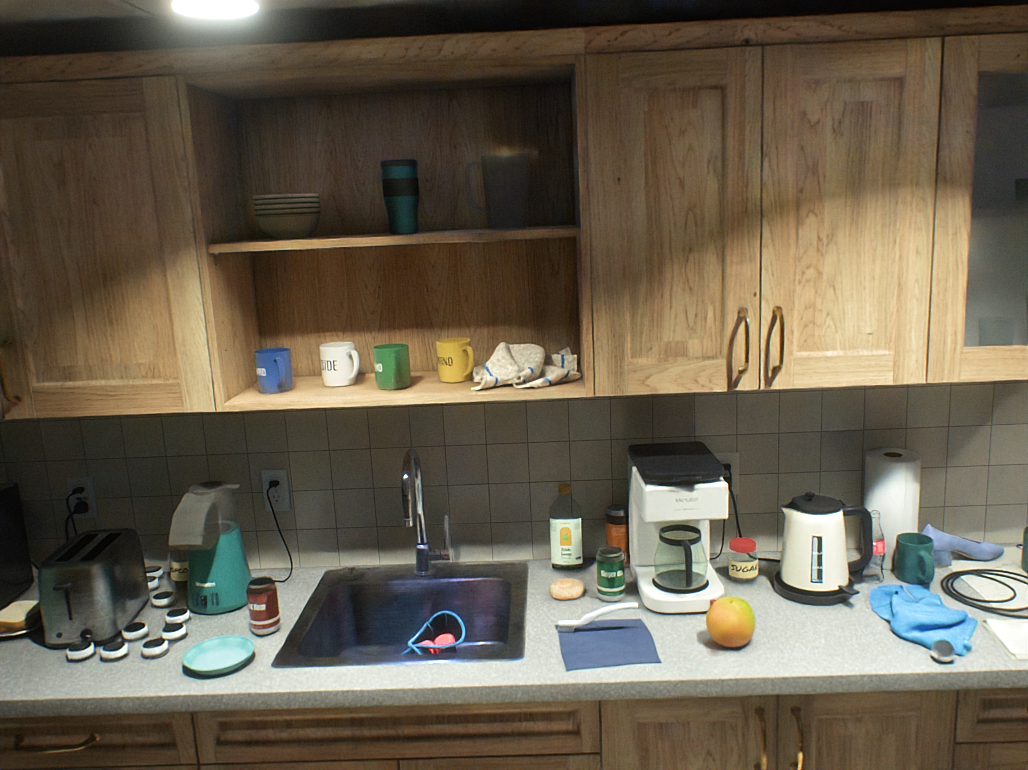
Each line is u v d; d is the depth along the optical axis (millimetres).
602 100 1790
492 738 1803
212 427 2277
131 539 2100
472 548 2331
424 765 1817
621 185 1824
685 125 1798
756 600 2041
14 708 1765
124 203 1854
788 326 1877
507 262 2149
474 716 1799
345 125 2091
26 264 1888
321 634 2096
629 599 2076
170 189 1844
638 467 1997
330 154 2105
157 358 1921
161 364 1925
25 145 1833
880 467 2137
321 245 1874
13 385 1938
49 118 1821
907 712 1771
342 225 2139
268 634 1981
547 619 1995
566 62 1777
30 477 2315
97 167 1839
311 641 2015
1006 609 1929
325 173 2115
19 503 2250
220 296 1943
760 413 2240
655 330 1886
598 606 2047
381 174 2113
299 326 2192
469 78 1917
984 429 2237
